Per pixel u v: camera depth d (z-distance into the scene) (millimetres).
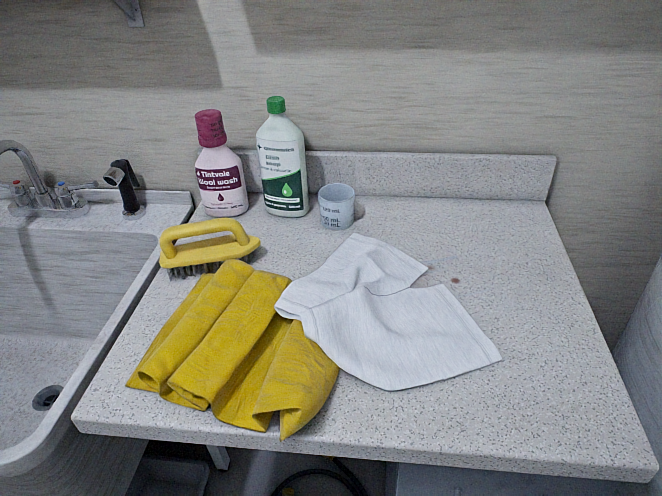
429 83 822
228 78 857
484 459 530
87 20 821
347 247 816
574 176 898
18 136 982
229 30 805
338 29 785
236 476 1423
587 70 780
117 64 864
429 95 835
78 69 878
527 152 880
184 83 872
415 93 836
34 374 1090
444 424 553
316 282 702
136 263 999
